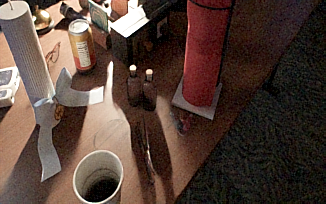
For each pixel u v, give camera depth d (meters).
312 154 1.699
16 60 0.527
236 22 0.955
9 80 0.714
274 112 1.917
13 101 0.701
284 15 0.989
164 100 0.716
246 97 0.726
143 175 0.579
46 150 0.608
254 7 1.021
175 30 0.878
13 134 0.643
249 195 1.527
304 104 1.968
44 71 0.573
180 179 0.574
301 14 0.996
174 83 0.758
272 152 1.708
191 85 0.657
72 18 0.917
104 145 0.626
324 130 1.819
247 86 0.753
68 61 0.812
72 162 0.597
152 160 0.602
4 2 2.843
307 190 1.546
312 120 1.874
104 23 0.819
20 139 0.634
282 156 1.689
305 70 2.205
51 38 0.884
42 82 0.576
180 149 0.621
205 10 0.528
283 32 0.920
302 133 1.802
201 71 0.618
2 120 0.669
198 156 0.609
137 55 0.797
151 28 0.807
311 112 1.920
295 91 2.051
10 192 0.551
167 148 0.622
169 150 0.619
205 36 0.561
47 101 0.573
